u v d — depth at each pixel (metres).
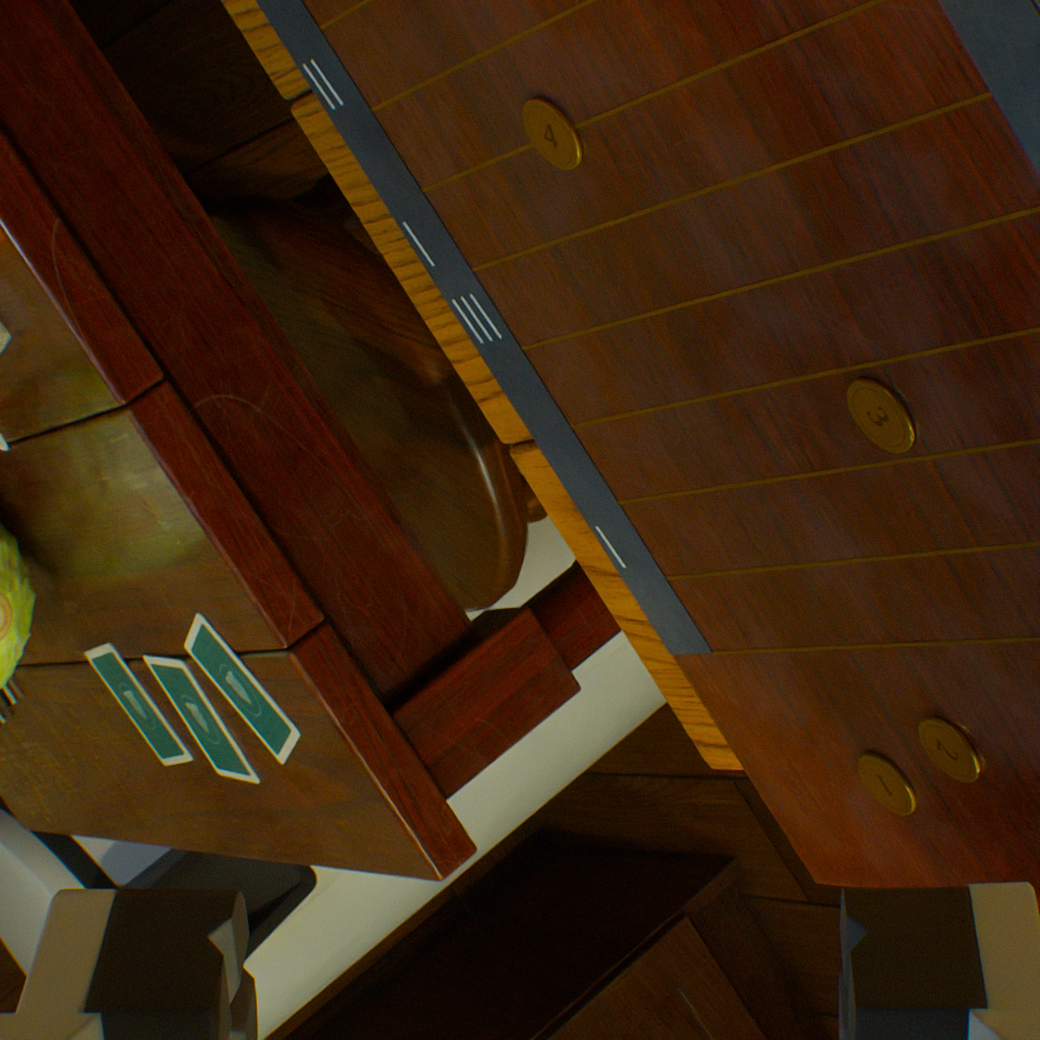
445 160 0.930
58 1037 0.202
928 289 0.760
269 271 1.907
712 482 0.920
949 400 0.784
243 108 2.921
